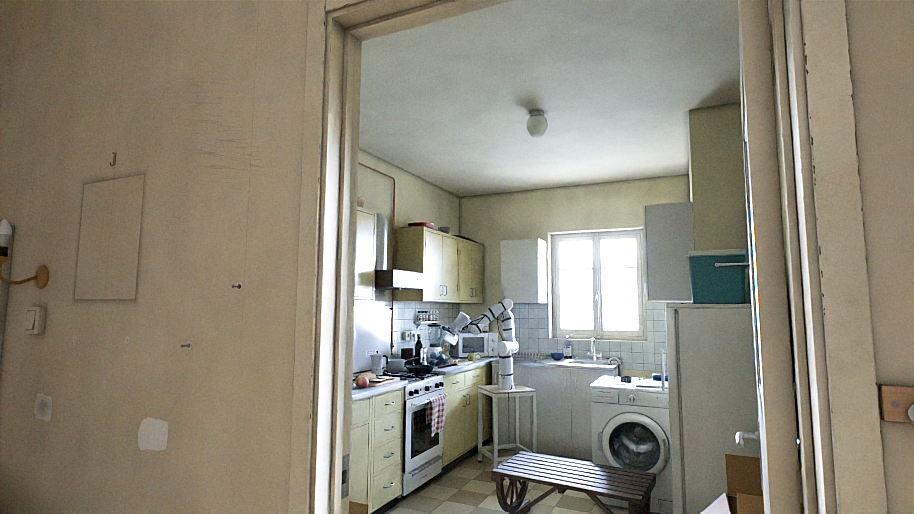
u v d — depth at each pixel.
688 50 2.581
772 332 0.786
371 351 4.130
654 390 3.475
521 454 3.473
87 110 1.484
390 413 3.440
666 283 3.412
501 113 3.435
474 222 5.932
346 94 1.111
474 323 4.463
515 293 5.287
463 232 5.982
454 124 3.647
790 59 0.720
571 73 2.843
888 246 0.637
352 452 3.043
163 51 1.349
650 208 3.505
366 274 3.691
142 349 1.263
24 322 1.483
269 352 1.077
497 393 4.281
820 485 0.656
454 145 4.120
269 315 1.087
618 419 3.519
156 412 1.217
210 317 1.167
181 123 1.285
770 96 0.818
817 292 0.663
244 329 1.116
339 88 1.107
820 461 0.650
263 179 1.136
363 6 1.055
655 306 4.968
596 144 4.073
